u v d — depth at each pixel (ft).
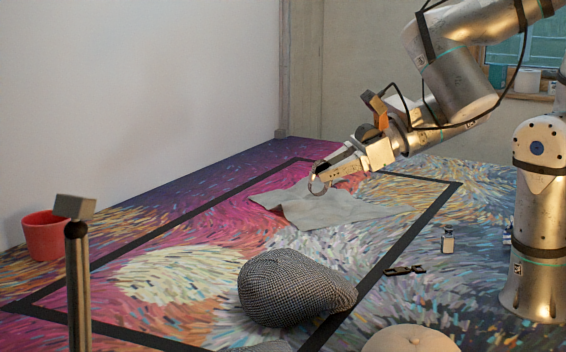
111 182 6.164
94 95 5.835
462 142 10.183
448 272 5.008
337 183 7.067
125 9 6.060
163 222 5.833
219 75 7.563
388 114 4.073
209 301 4.463
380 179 7.259
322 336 4.070
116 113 6.107
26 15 5.125
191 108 7.145
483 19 3.788
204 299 4.489
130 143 6.329
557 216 4.218
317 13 10.457
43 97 5.349
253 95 8.322
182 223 5.819
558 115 4.221
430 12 3.897
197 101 7.230
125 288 4.630
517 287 4.440
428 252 5.356
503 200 6.708
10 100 5.083
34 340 4.003
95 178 5.973
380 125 3.979
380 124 3.976
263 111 8.610
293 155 8.125
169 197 6.479
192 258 5.117
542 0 3.749
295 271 4.194
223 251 5.255
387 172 7.530
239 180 7.068
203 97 7.325
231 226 5.775
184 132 7.083
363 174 7.425
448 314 4.389
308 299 4.095
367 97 3.903
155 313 4.304
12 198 5.214
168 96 6.761
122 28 6.051
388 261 5.156
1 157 5.077
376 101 3.881
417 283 4.808
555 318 4.340
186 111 7.069
